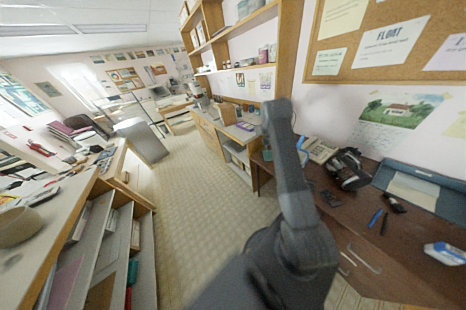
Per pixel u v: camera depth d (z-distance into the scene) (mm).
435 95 495
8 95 2413
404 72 522
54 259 474
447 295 345
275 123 364
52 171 2464
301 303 353
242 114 1379
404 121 593
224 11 1151
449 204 513
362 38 567
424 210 514
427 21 434
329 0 592
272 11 704
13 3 1265
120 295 681
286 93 954
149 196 1719
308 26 713
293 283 386
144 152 2167
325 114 873
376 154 748
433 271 383
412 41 474
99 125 3904
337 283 831
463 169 528
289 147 353
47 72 3008
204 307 112
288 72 856
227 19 1169
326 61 713
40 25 1722
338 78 707
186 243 1171
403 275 436
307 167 801
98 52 3329
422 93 519
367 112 685
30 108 2672
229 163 1868
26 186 2433
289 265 358
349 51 621
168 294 915
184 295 898
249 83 1350
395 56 520
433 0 410
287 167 346
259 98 1344
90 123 3661
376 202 568
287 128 360
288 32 699
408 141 617
